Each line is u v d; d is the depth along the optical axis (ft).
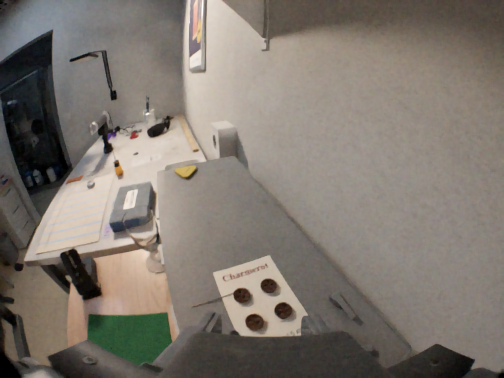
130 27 3.631
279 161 1.020
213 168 1.159
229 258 0.614
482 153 0.211
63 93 3.406
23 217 3.304
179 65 4.988
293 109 0.810
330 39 0.515
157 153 3.044
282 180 1.033
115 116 4.734
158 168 2.579
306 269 0.577
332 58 0.540
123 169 2.535
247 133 1.332
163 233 0.687
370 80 0.445
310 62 0.636
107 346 0.590
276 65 0.834
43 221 1.323
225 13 1.233
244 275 0.553
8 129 4.046
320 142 0.708
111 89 4.119
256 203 0.880
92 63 3.563
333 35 0.498
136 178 2.323
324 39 0.537
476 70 0.171
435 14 0.194
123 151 3.157
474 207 0.240
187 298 0.468
